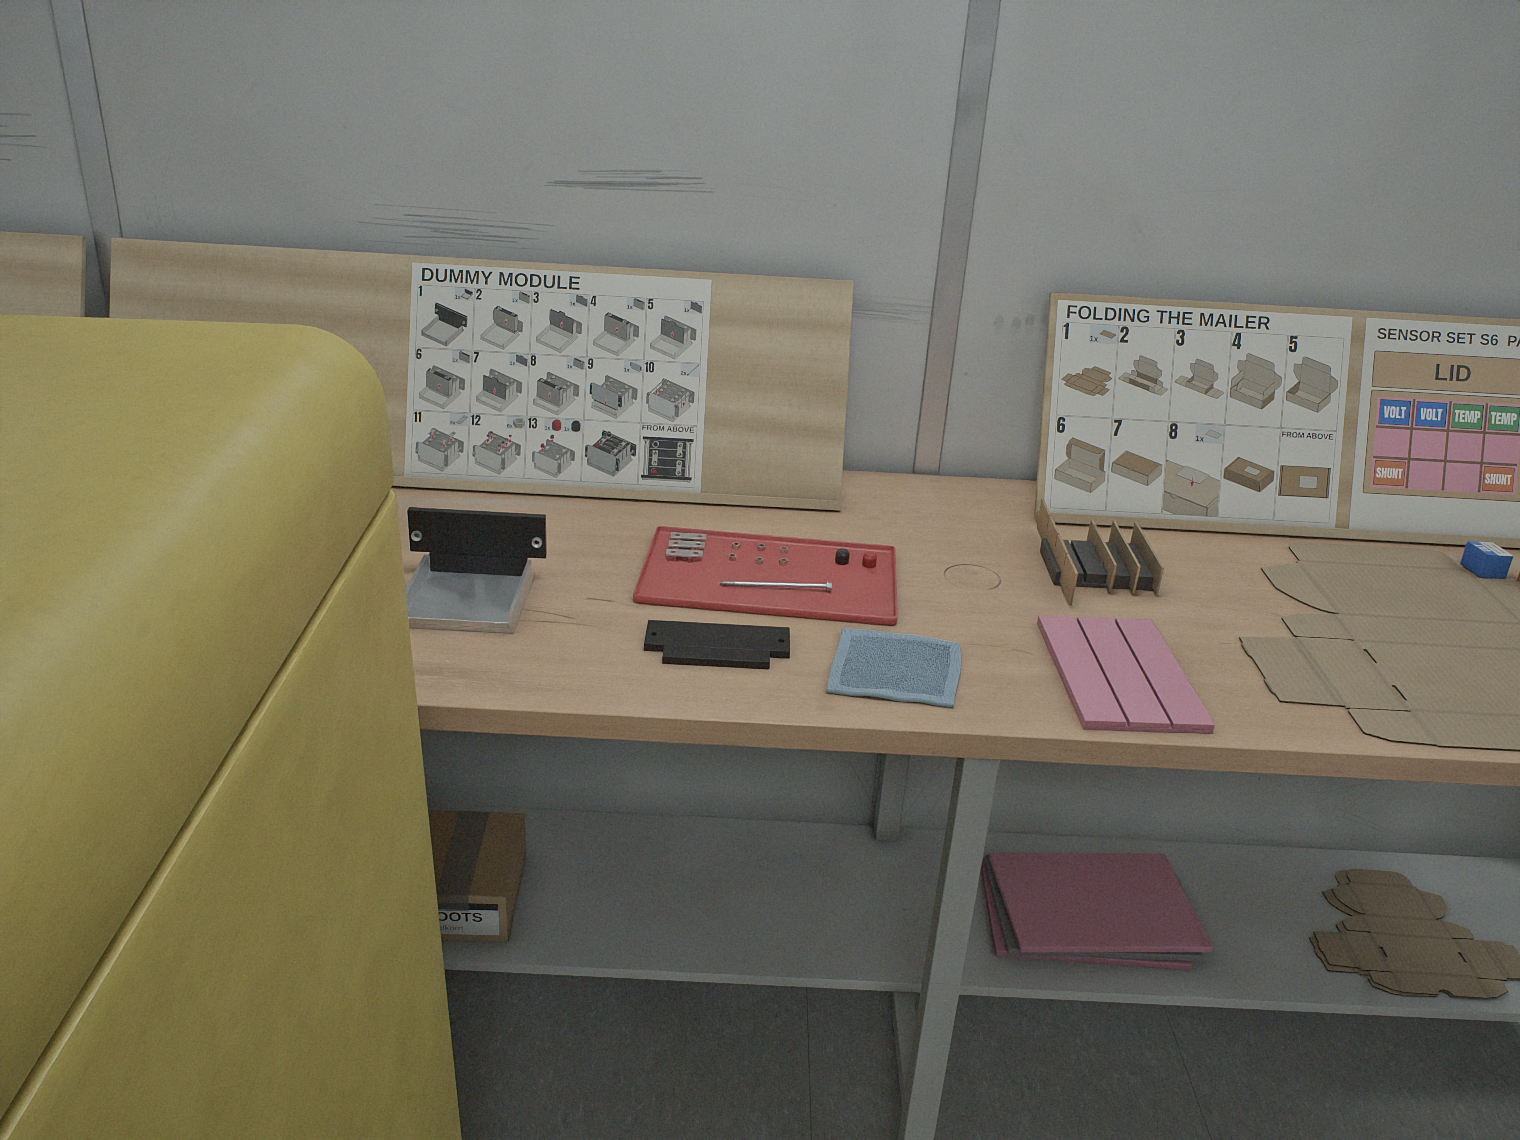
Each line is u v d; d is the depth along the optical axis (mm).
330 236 1826
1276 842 2307
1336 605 1650
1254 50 1700
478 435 1820
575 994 2136
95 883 571
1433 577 1739
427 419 1818
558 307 1811
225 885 721
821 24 1691
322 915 899
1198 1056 2093
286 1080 834
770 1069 2021
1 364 888
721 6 1682
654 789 2268
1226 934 2049
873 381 1917
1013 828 2299
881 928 2017
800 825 2233
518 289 1808
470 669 1405
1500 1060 2121
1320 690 1460
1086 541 1739
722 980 1918
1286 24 1685
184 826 679
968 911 1526
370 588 994
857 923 2024
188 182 1794
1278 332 1825
